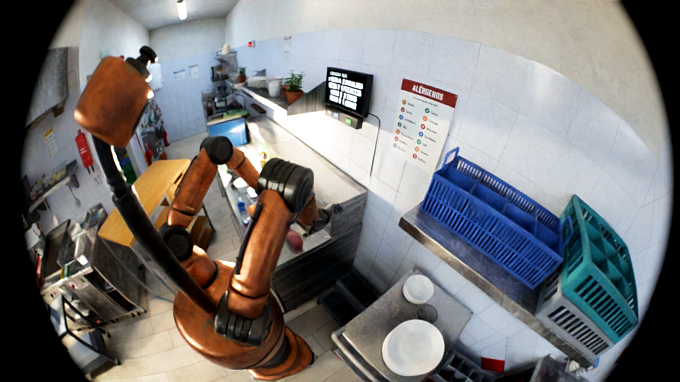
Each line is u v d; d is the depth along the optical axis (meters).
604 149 0.261
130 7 0.718
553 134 0.428
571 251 0.272
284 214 0.361
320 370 1.109
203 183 0.523
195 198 0.500
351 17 0.911
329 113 1.198
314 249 1.147
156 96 3.036
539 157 0.494
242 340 0.292
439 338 0.661
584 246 0.211
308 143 1.699
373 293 1.510
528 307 0.294
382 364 0.634
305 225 0.642
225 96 3.005
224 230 2.132
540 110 0.444
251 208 1.254
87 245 0.527
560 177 0.438
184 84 3.427
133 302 0.855
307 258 1.148
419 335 0.690
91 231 0.656
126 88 0.127
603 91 0.205
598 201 0.306
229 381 0.847
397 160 1.032
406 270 1.225
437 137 0.811
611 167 0.243
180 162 1.494
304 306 1.579
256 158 1.866
